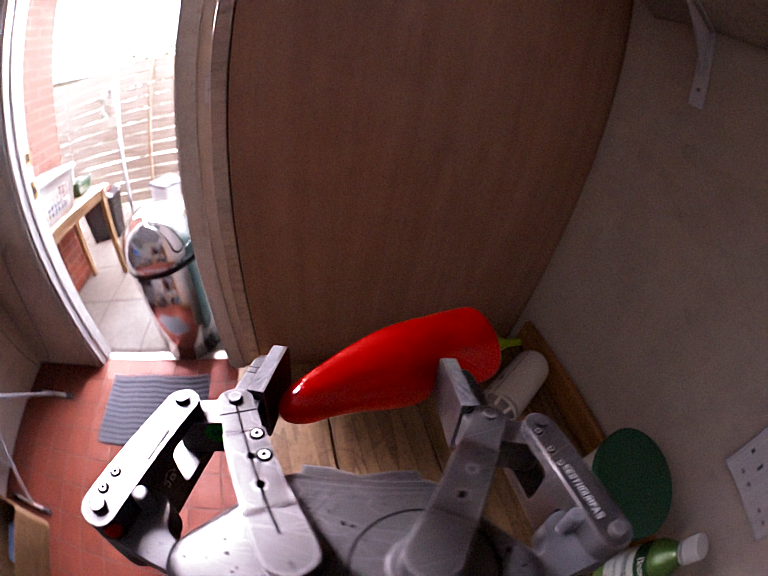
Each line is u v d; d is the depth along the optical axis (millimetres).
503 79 243
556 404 421
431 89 241
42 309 700
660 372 255
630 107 250
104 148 1863
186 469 67
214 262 910
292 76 203
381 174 294
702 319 199
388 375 123
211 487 833
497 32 204
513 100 262
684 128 182
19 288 572
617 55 220
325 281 368
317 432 342
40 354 822
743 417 122
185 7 355
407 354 130
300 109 227
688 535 132
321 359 471
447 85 241
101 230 1786
